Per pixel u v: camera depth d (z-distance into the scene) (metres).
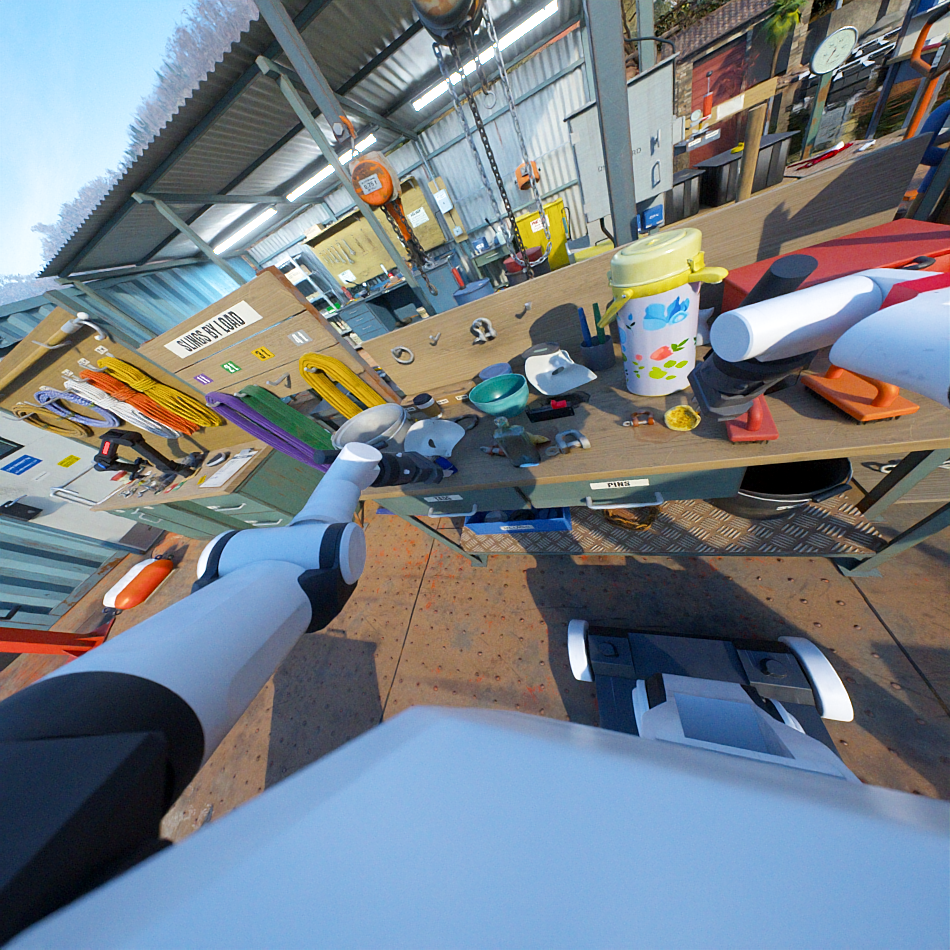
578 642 0.937
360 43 1.956
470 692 1.108
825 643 0.866
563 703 0.988
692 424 0.604
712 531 1.020
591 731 0.092
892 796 0.068
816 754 0.287
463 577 1.461
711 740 0.399
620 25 0.651
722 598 1.028
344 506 0.421
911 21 2.508
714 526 1.029
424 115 3.284
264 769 1.183
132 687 0.129
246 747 1.270
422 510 0.953
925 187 0.639
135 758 0.088
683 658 0.825
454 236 4.278
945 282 0.228
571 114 1.396
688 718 0.419
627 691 0.835
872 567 0.906
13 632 1.944
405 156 3.690
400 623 1.412
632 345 0.633
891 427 0.472
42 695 0.120
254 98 2.008
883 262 0.526
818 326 0.283
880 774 0.691
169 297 3.950
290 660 1.492
